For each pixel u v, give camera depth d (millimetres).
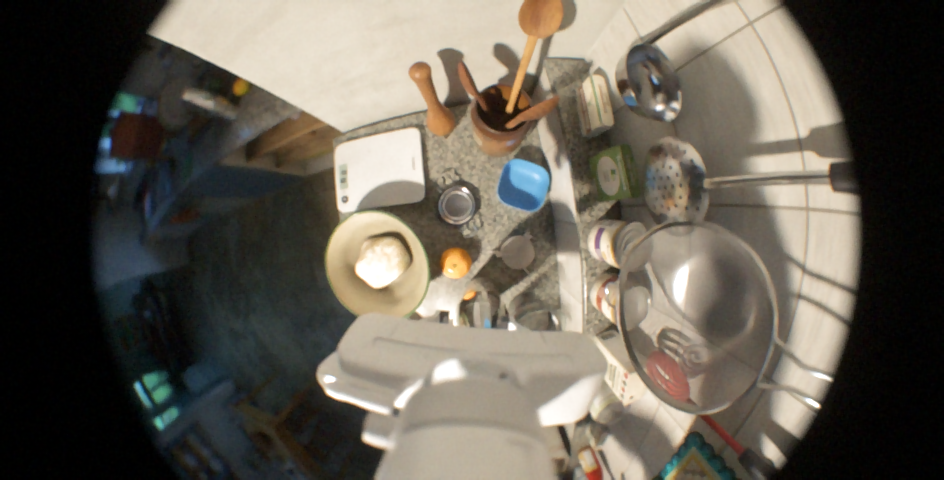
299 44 172
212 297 1525
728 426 74
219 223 1429
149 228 533
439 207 487
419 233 504
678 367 164
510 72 374
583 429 385
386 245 449
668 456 146
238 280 1482
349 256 473
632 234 259
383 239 459
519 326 207
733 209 121
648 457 190
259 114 473
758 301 89
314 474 874
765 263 85
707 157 143
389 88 364
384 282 465
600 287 320
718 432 71
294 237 1427
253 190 1090
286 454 829
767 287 56
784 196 59
